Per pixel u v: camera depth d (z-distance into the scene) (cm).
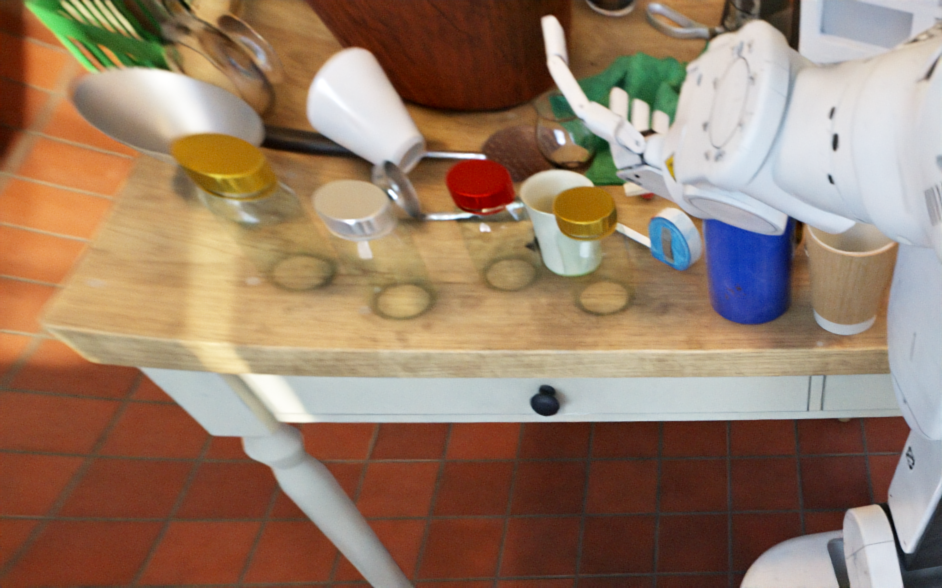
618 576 159.5
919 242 38.9
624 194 100.3
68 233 204.8
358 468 172.7
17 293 193.6
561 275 91.6
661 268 93.0
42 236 203.4
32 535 161.4
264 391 94.0
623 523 166.6
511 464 174.5
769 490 172.4
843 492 172.5
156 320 84.8
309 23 114.1
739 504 170.1
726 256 81.4
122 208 92.8
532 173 101.2
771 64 43.3
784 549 118.1
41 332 188.4
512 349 85.1
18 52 233.8
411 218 94.2
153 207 93.4
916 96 32.8
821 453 178.4
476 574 159.0
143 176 95.8
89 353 85.6
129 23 236.4
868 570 97.2
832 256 78.2
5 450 171.4
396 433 178.3
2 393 178.9
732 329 87.7
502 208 82.6
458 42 99.3
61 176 214.2
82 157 218.6
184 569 158.1
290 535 163.0
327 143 100.1
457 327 86.6
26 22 239.8
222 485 169.2
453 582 157.8
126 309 85.3
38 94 227.5
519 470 173.6
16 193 209.4
